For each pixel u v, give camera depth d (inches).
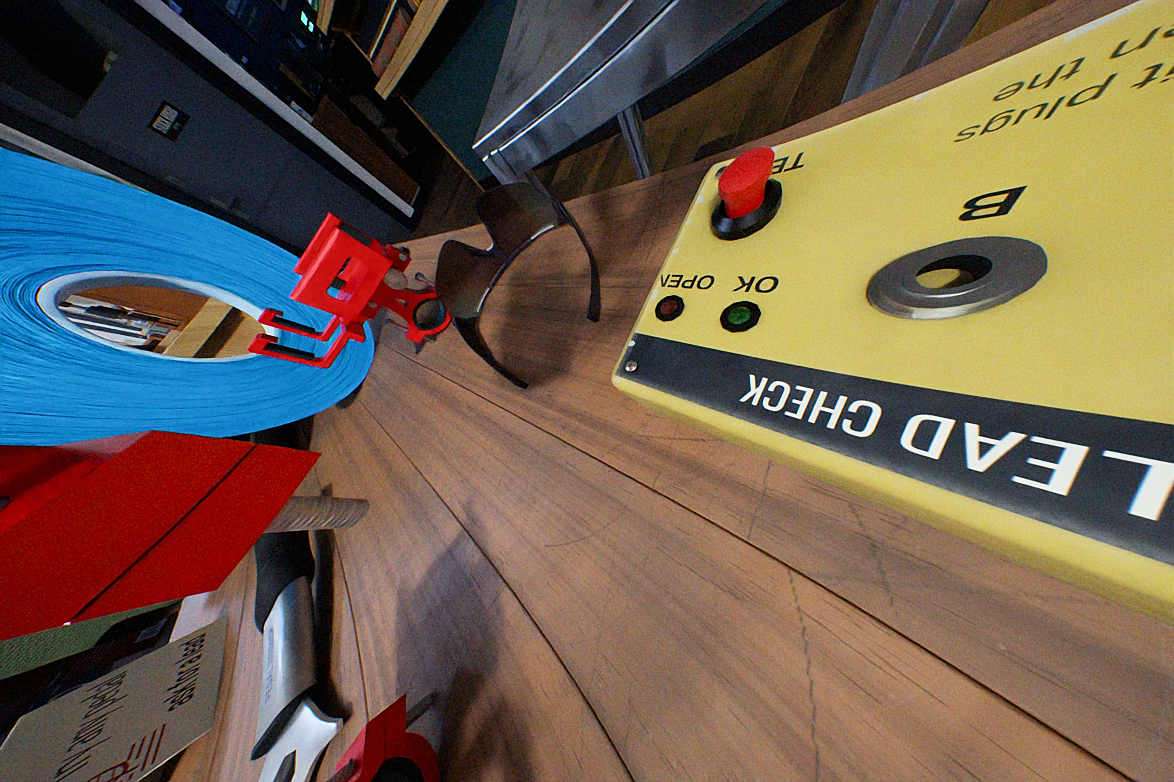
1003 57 4.06
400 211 131.67
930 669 2.78
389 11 63.71
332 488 11.77
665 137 53.04
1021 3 30.80
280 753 6.92
